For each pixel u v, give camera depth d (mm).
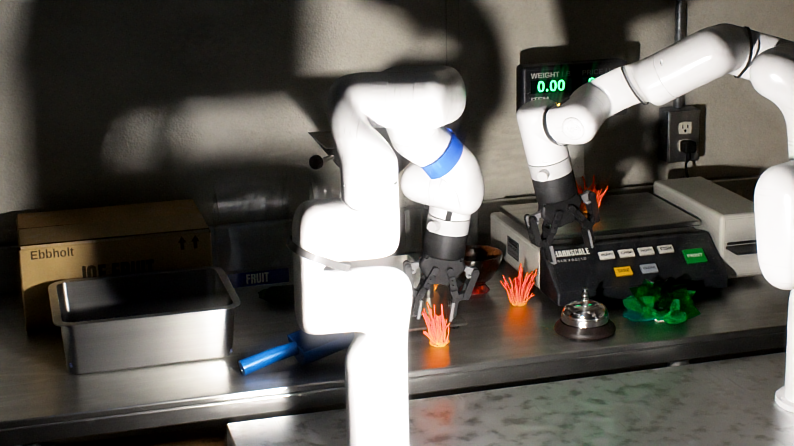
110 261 2766
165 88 3004
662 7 3272
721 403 2442
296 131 3101
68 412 2372
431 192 2462
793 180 2273
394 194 2135
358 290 2133
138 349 2546
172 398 2421
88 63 2951
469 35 3161
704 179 3187
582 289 2804
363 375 2163
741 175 3419
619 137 3312
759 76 2314
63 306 2725
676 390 2501
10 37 2898
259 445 2314
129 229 2806
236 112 3056
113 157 3006
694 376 2562
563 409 2431
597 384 2535
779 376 2554
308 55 3072
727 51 2369
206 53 3012
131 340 2538
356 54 3100
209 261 2820
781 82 2295
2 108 2923
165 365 2569
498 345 2634
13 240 2986
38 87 2934
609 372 3436
